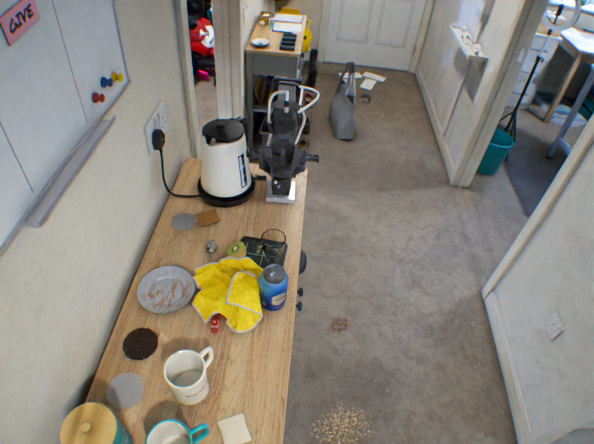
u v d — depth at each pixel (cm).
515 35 201.3
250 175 122.9
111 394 80.2
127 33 85.7
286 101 88.5
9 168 53.1
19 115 53.8
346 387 175.1
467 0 272.4
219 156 110.5
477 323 201.4
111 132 84.9
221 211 120.0
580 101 275.0
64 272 71.8
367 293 211.4
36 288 63.4
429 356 187.4
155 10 99.0
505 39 208.6
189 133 144.6
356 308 204.5
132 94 93.0
